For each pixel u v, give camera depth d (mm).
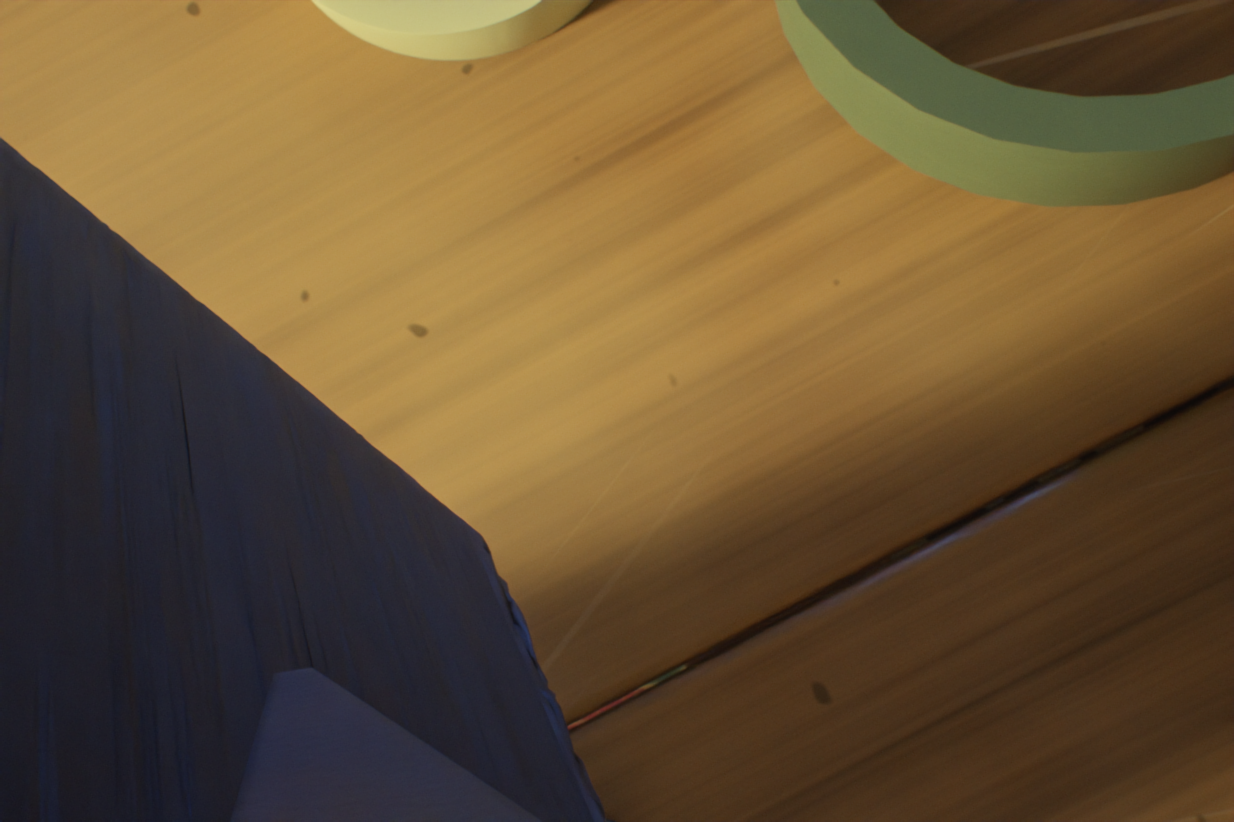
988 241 360
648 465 364
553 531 365
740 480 362
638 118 366
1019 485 359
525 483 365
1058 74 360
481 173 369
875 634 358
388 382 369
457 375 367
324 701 89
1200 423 355
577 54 368
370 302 370
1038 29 360
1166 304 356
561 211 367
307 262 371
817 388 361
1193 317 356
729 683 360
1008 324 359
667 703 361
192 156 374
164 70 375
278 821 75
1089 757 354
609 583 363
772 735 359
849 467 360
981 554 357
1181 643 353
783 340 362
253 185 372
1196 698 353
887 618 358
